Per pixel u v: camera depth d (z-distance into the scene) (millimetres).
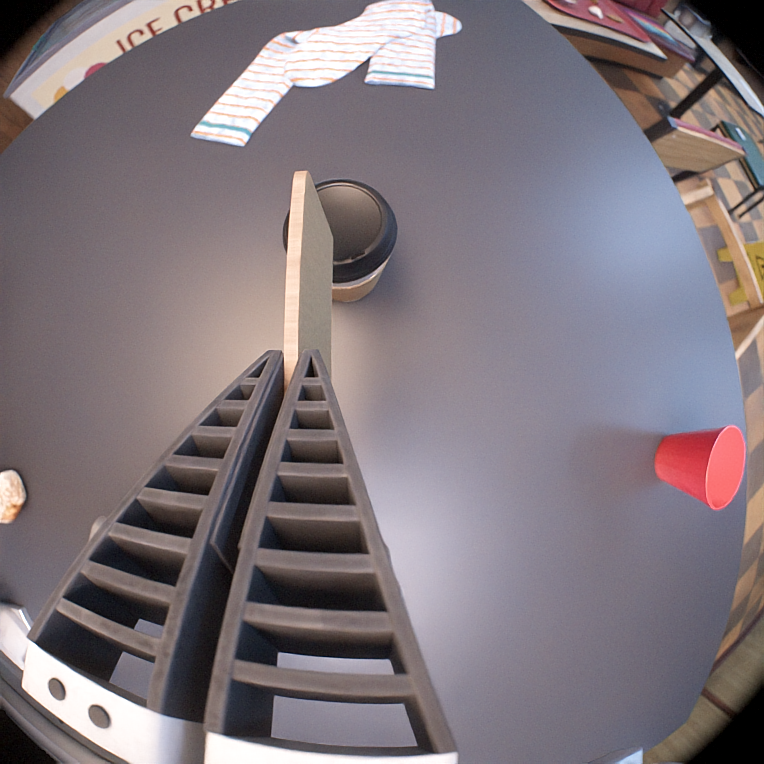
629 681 287
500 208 306
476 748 283
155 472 67
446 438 298
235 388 92
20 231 301
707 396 302
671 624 291
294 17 316
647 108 1247
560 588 293
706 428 301
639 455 299
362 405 298
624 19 463
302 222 106
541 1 460
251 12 317
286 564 53
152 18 494
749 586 1149
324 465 71
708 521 297
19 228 301
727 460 232
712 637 289
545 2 460
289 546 67
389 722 285
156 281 300
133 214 302
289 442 78
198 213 302
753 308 521
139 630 285
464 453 297
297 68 295
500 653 290
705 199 534
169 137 306
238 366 298
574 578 294
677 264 307
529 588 293
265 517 60
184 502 61
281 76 301
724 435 231
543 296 303
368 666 288
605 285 305
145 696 280
